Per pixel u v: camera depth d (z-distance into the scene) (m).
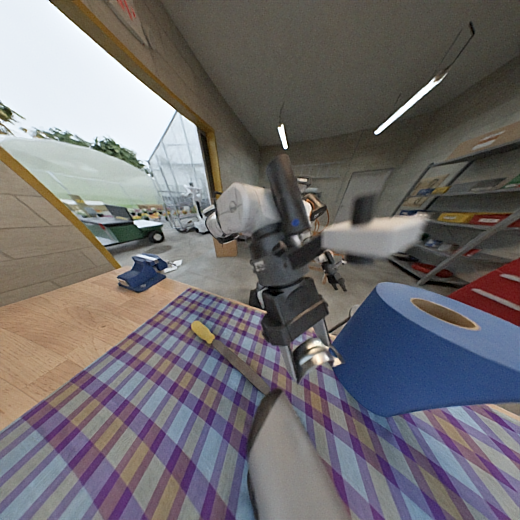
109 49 1.260
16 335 0.418
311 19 1.498
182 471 0.221
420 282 1.959
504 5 1.748
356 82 2.135
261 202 0.143
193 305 0.488
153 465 0.227
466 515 0.225
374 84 2.210
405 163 3.340
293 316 0.152
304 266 0.150
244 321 0.430
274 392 0.144
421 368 0.179
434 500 0.226
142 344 0.367
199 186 8.888
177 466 0.224
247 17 1.482
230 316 0.447
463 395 0.172
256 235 0.164
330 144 3.706
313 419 0.258
